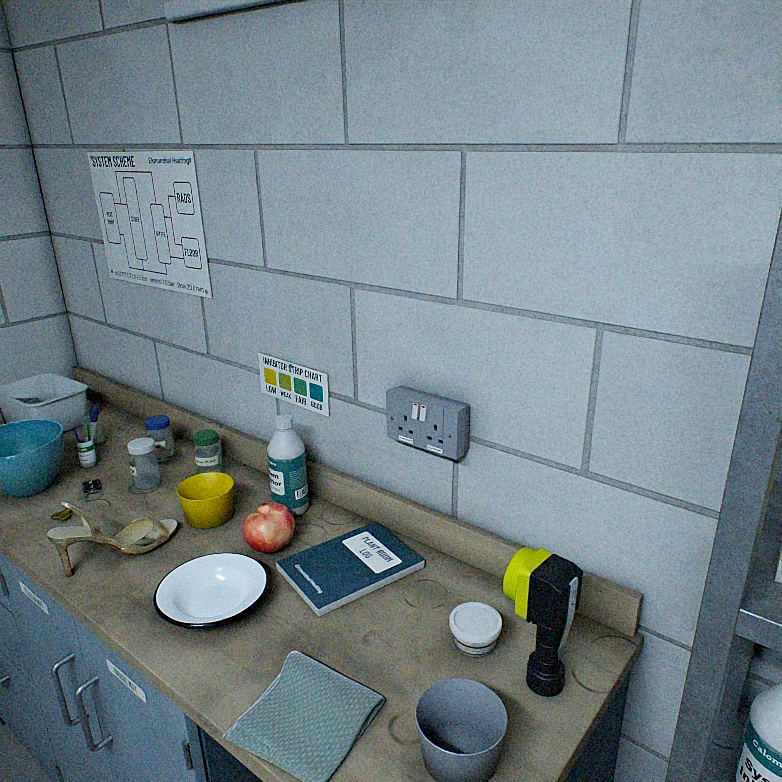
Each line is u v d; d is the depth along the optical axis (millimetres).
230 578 1087
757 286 736
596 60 771
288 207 1171
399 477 1202
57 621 1155
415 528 1184
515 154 870
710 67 701
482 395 1026
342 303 1160
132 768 1139
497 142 881
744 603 559
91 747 1126
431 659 926
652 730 1015
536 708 845
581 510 974
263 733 808
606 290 848
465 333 1011
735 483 521
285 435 1223
